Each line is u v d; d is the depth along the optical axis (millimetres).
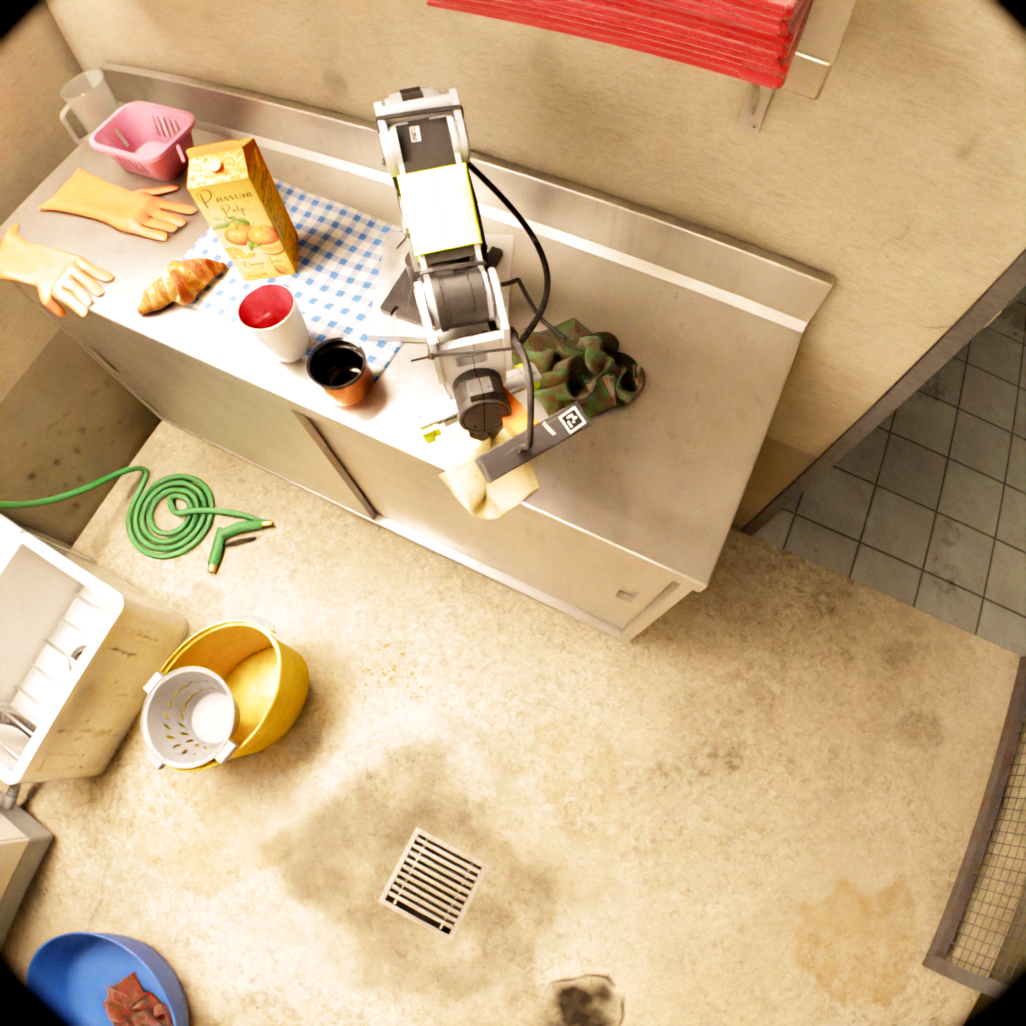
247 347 916
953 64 520
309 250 984
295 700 1463
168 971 1254
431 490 1133
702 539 795
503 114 843
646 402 871
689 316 924
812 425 1148
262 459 1523
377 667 1575
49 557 1360
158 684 1285
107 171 1081
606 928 1346
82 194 1053
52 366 1410
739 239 855
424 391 883
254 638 1490
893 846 1389
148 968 1184
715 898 1363
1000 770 1399
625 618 1334
